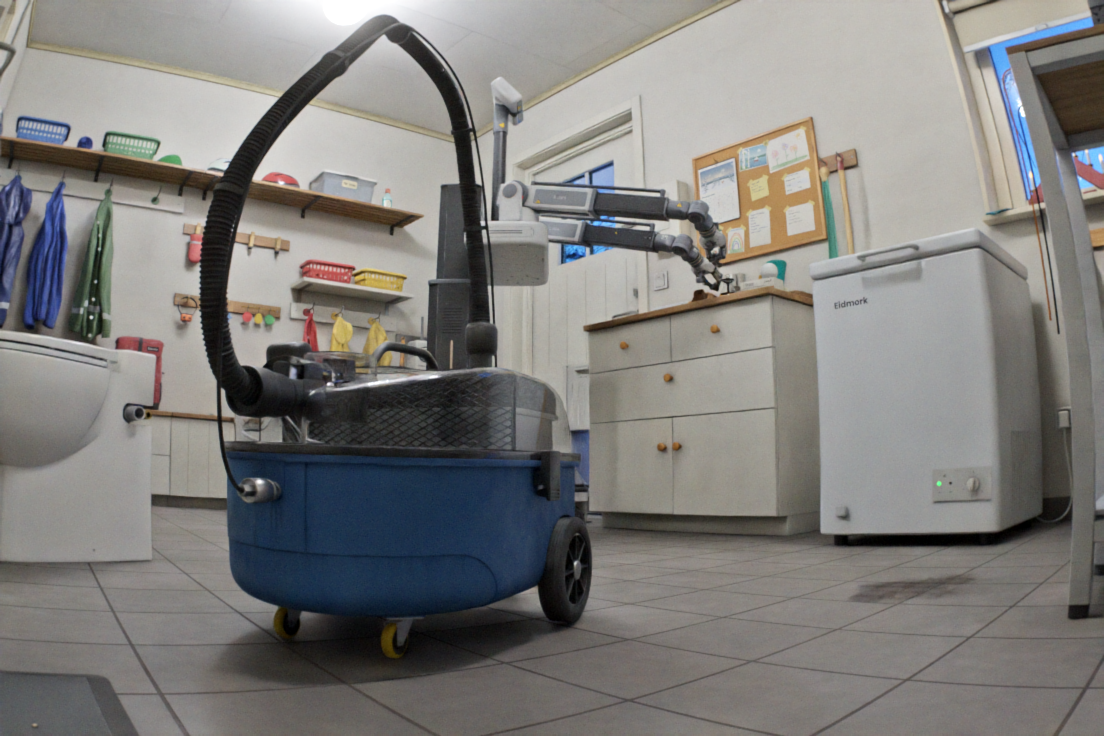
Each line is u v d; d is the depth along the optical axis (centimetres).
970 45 233.4
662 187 337.3
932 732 48.3
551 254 424.9
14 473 111.5
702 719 59.5
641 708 63.7
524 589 95.6
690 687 70.1
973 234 171.9
